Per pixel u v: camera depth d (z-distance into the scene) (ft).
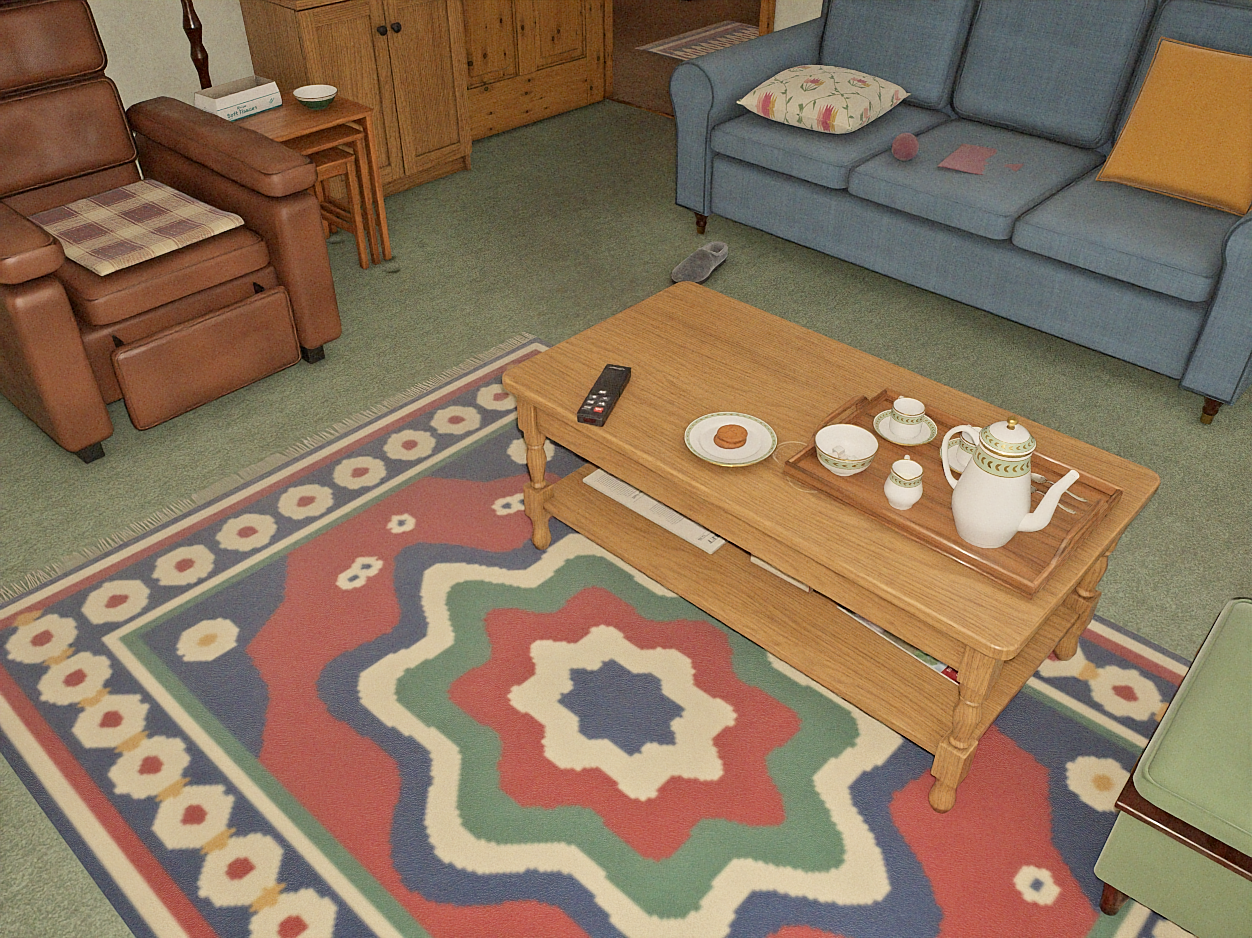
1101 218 8.946
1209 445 8.799
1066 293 9.209
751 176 11.027
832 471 5.986
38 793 6.046
